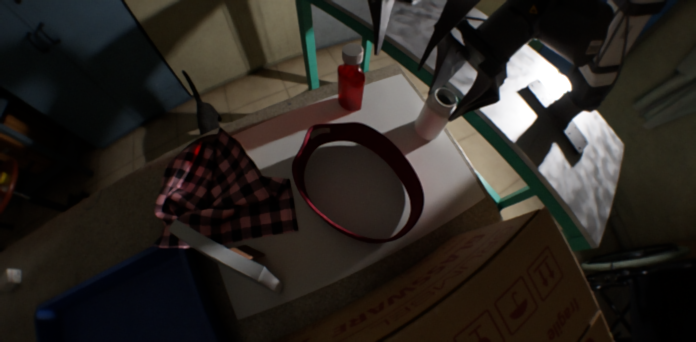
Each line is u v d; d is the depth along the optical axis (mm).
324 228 314
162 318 248
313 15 1291
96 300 242
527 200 1171
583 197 328
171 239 251
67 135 1095
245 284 280
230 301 271
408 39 469
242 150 331
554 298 117
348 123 322
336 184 339
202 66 1232
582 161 360
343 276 289
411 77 1506
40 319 181
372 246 305
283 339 235
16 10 376
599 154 369
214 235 293
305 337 205
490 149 1300
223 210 289
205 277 281
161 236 259
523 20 187
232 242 301
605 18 117
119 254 282
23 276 234
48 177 958
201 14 956
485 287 124
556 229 137
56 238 277
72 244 277
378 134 318
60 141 1075
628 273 535
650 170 760
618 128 910
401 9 522
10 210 1012
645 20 141
